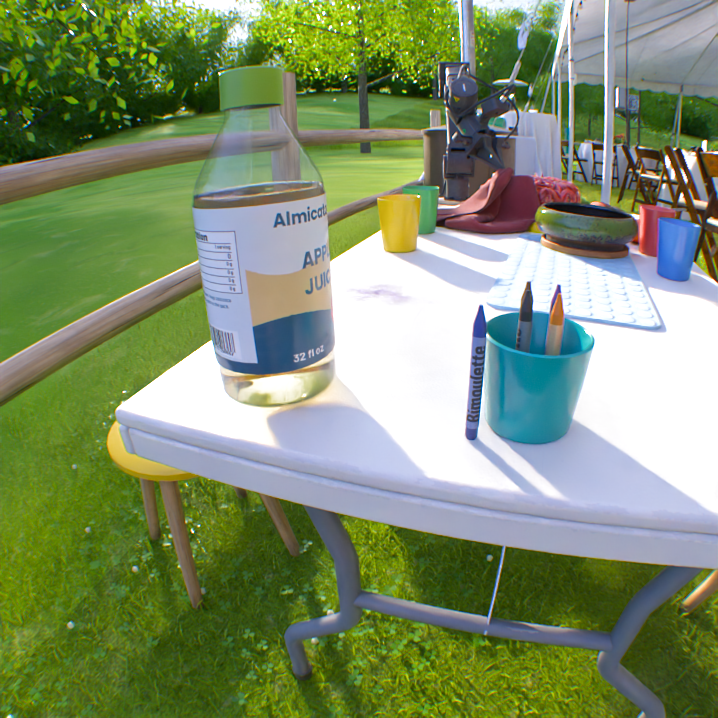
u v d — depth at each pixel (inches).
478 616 17.64
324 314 13.04
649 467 10.25
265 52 1846.66
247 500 40.05
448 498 10.51
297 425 12.75
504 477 10.48
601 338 17.09
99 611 28.21
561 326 10.63
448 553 33.52
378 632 28.02
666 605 26.79
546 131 198.15
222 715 22.20
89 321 40.81
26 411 53.49
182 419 13.11
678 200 91.22
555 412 10.93
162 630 27.46
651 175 180.62
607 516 9.30
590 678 22.57
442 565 32.99
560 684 23.09
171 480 25.32
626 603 27.67
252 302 11.76
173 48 1466.54
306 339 12.70
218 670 25.05
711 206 70.21
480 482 10.39
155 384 15.05
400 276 24.79
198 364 16.30
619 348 16.25
